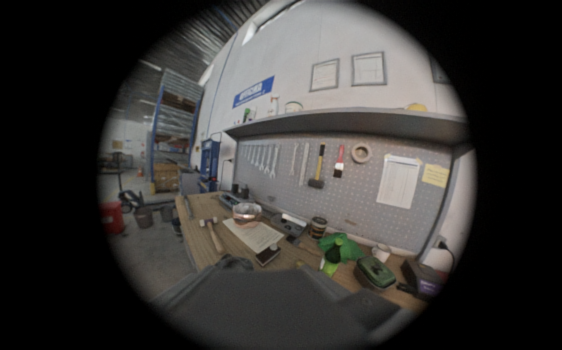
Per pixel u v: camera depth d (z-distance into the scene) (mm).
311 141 716
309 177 736
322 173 685
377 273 270
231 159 1259
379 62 422
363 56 467
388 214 469
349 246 479
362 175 550
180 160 3012
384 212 482
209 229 502
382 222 485
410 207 402
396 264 364
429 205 343
